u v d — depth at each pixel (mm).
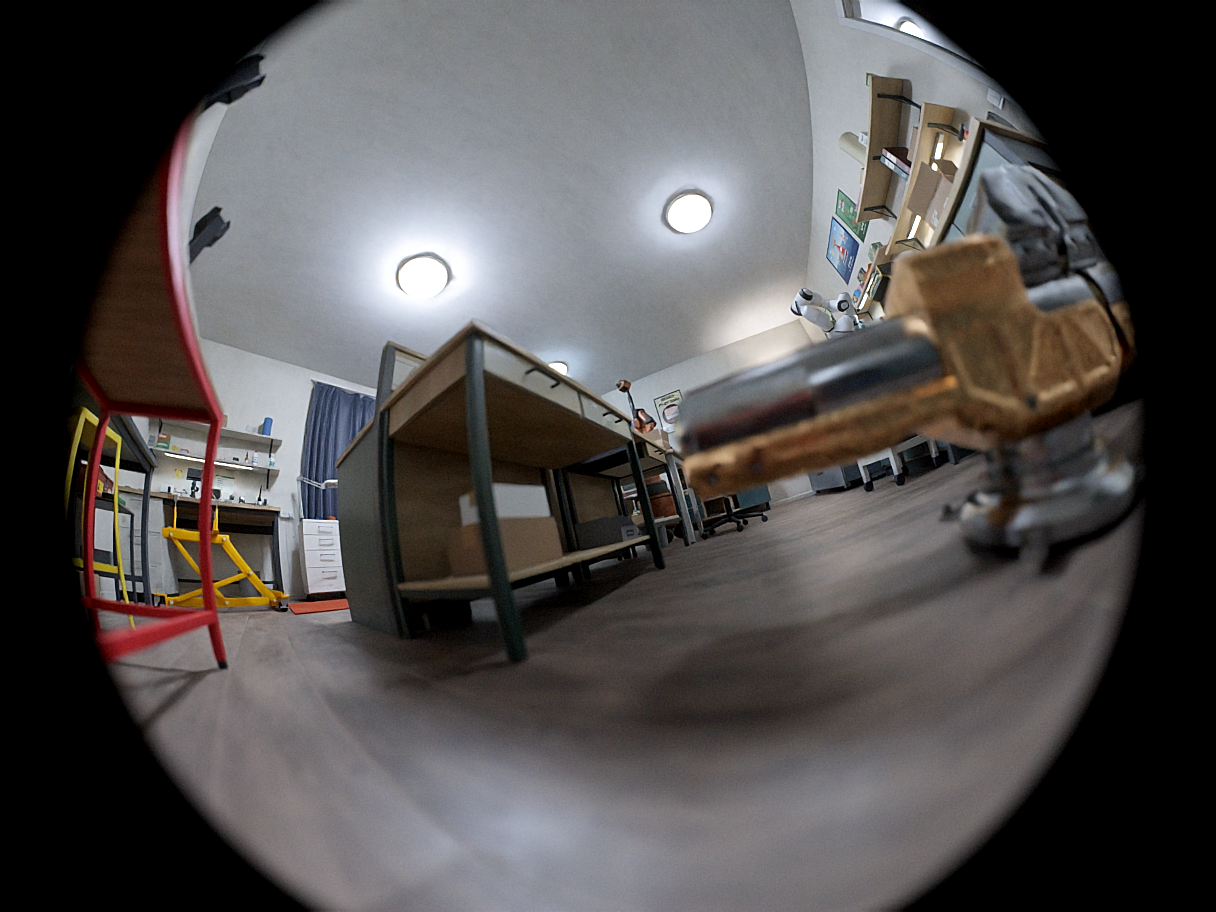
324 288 1577
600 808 117
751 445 383
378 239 1460
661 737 198
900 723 88
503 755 189
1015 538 121
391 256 1659
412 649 556
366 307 2005
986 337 155
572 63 670
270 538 1594
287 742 102
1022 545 97
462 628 771
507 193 1529
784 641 311
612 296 2895
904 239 912
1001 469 190
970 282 148
